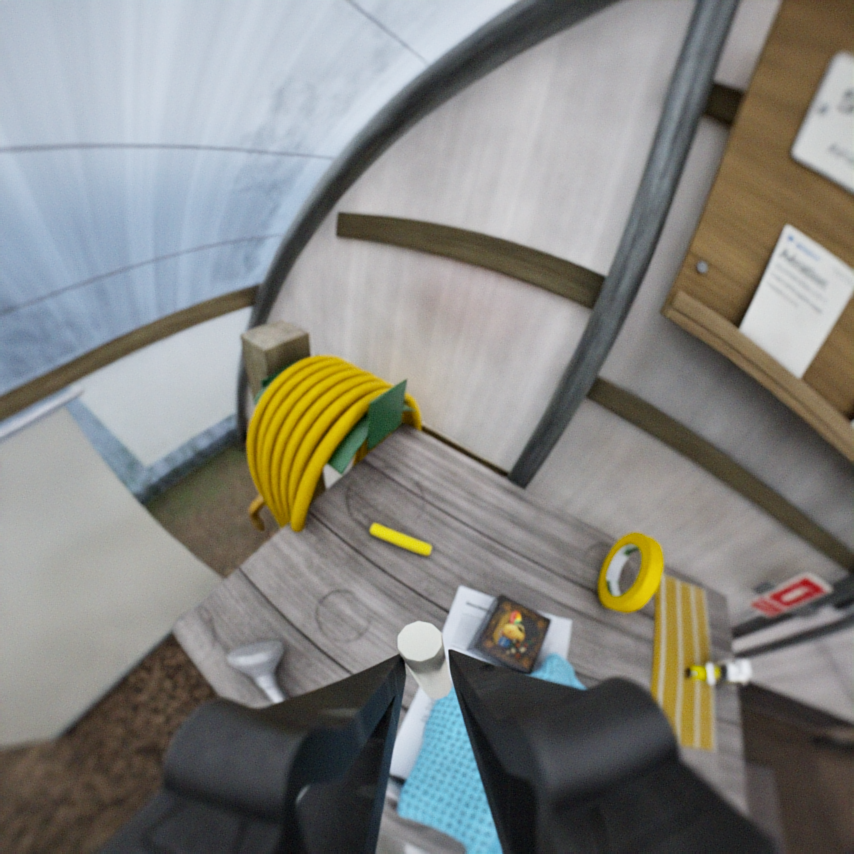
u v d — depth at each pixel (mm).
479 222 327
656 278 244
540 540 378
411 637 74
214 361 745
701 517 335
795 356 133
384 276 452
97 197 116
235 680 164
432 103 221
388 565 316
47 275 125
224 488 1167
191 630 183
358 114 246
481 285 377
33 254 95
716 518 316
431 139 280
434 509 393
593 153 201
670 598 301
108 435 503
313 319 603
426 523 373
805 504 197
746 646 384
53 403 212
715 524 321
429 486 424
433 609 282
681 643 238
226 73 100
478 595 303
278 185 321
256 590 248
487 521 392
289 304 627
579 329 333
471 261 357
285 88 152
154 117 95
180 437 918
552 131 208
